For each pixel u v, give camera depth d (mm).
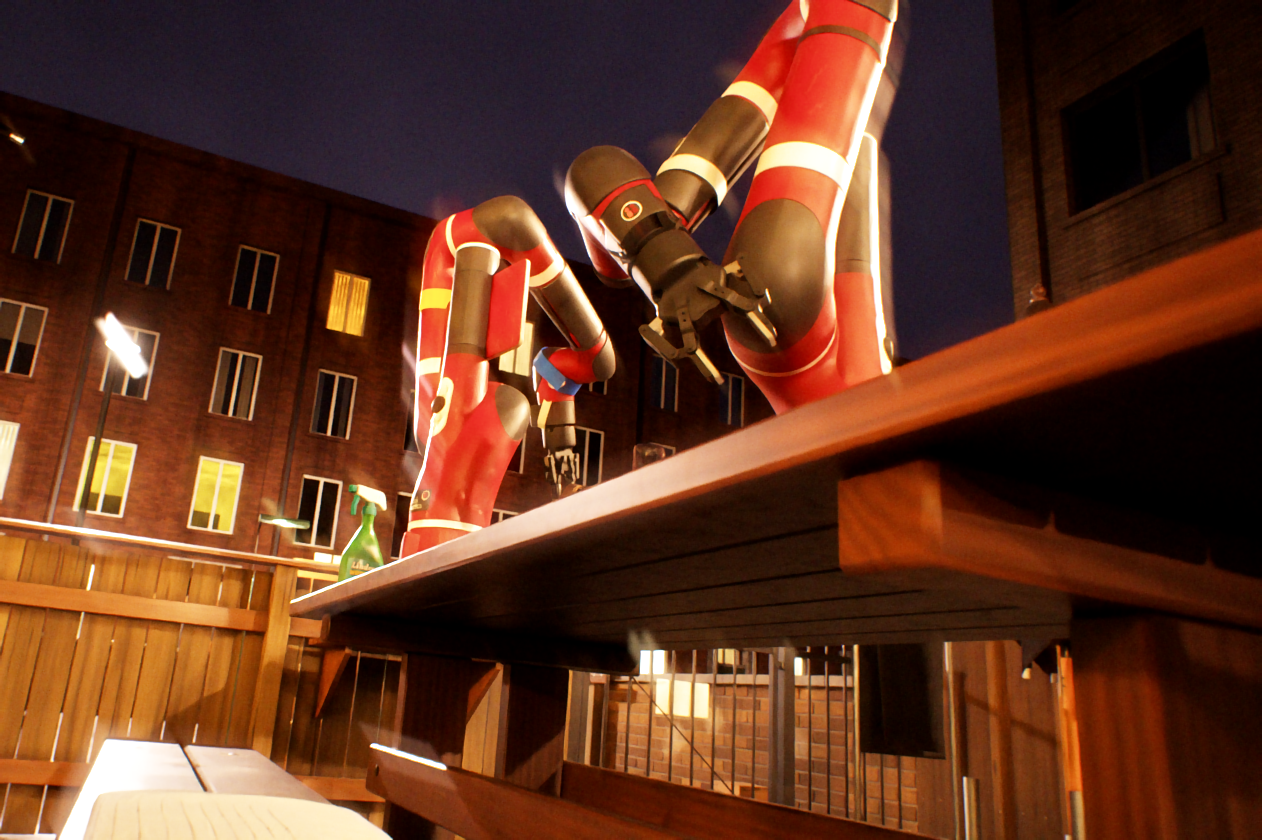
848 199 1171
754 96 1182
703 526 686
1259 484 462
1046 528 473
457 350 1534
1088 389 364
